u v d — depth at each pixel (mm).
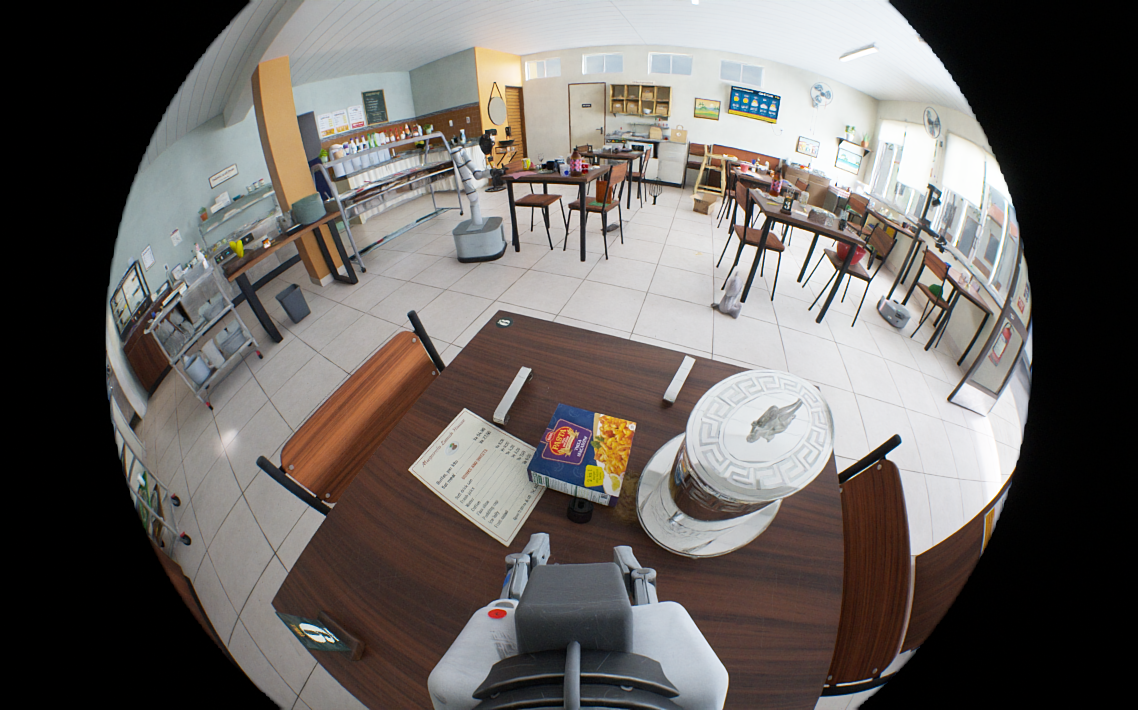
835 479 351
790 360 1572
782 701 119
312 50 1582
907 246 2406
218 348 1456
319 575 258
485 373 572
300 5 519
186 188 1404
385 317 2034
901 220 2386
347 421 460
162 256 1324
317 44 1509
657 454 399
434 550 321
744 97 3701
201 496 745
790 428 247
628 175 3661
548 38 3595
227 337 1380
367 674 167
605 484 354
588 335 652
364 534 323
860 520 300
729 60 3450
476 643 60
